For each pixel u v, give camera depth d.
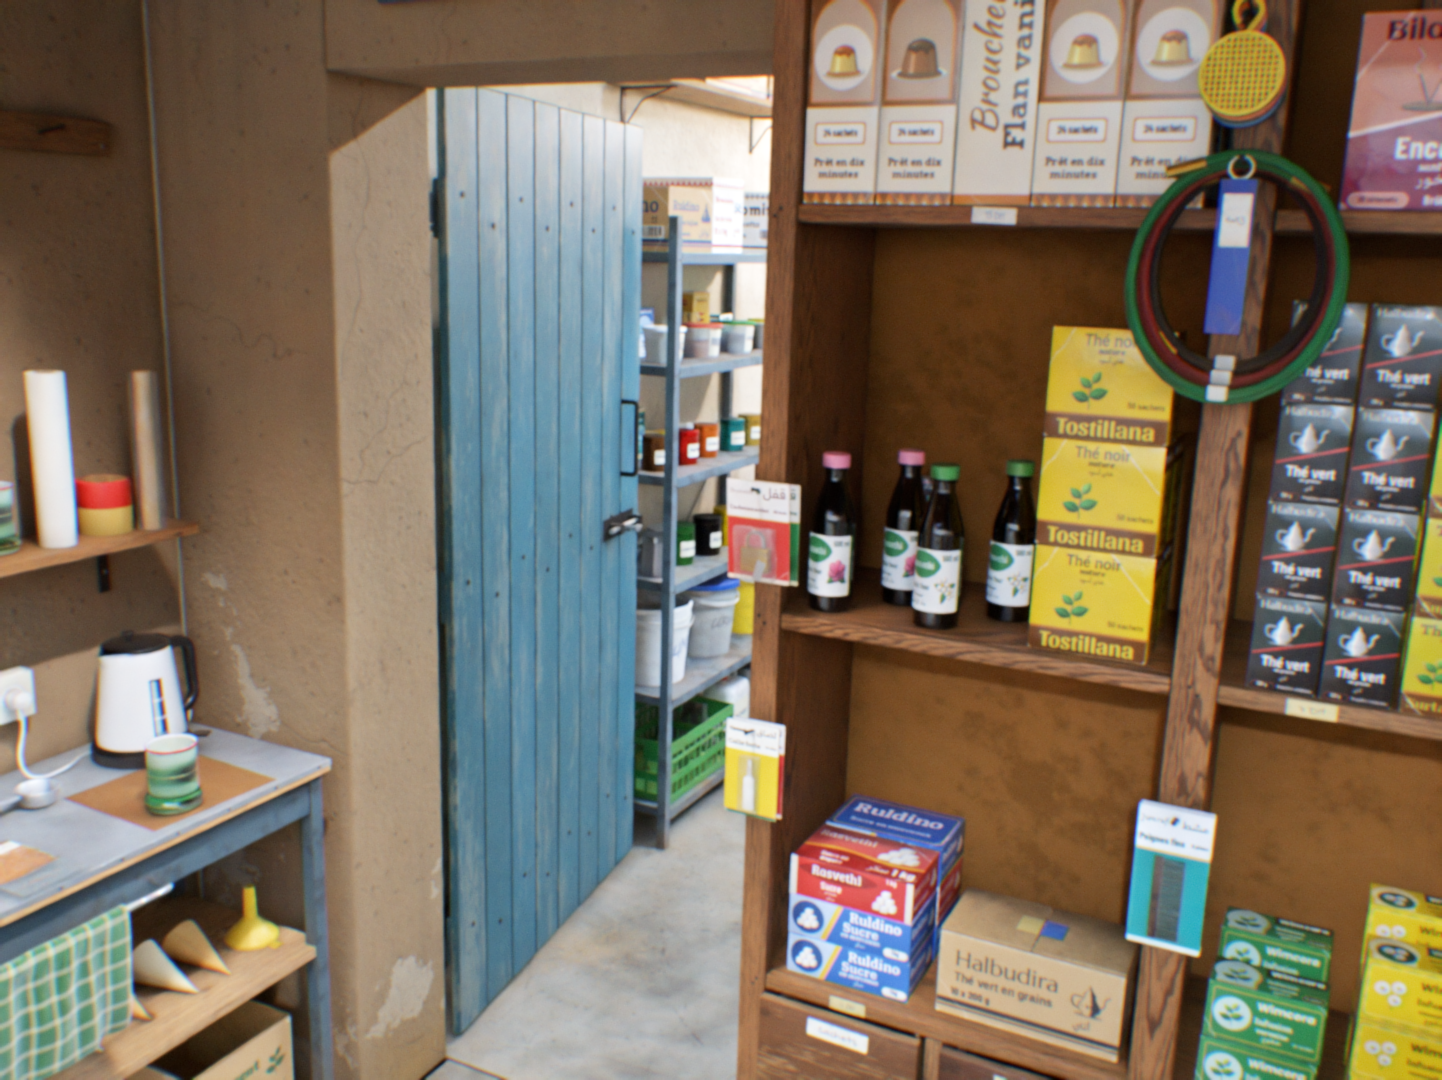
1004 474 1.827
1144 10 1.366
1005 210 1.460
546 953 3.408
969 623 1.662
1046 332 1.765
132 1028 2.255
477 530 2.855
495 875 3.107
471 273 2.722
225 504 2.565
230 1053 2.437
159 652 2.413
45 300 2.319
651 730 4.507
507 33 2.076
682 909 3.654
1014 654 1.552
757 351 4.354
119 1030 2.065
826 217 1.559
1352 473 1.358
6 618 2.329
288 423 2.448
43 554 2.204
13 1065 1.887
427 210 2.538
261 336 2.439
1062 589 1.538
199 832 2.228
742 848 4.034
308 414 2.421
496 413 2.886
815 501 1.772
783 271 1.594
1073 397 1.491
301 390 2.418
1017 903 1.766
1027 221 1.452
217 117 2.389
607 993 3.235
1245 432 1.387
